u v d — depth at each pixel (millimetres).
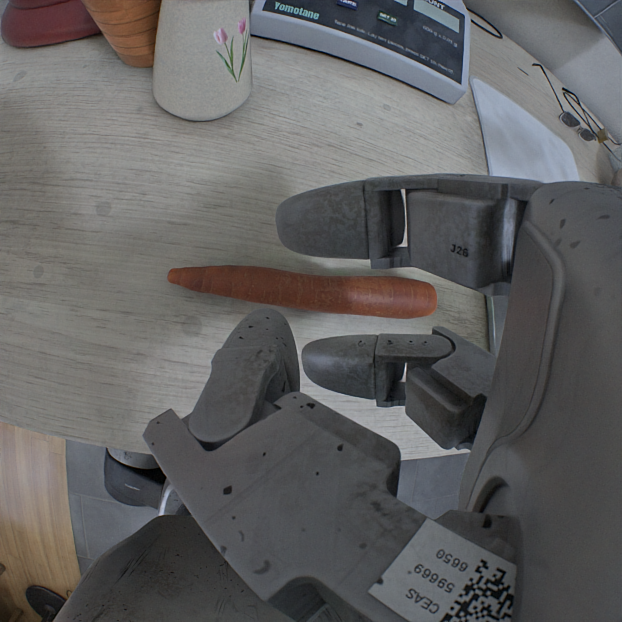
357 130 221
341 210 81
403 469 1180
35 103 146
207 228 180
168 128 178
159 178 173
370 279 183
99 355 153
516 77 333
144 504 319
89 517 806
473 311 233
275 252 191
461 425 83
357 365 107
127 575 110
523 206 58
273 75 206
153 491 298
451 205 59
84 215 157
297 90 210
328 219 84
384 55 212
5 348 133
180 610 95
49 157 150
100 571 109
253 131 195
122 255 163
